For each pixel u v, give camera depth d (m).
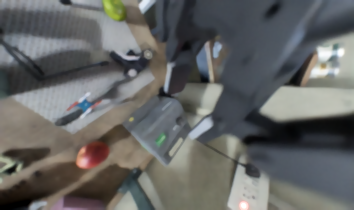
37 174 0.228
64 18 0.224
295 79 0.573
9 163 0.194
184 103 0.690
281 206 0.266
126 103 0.336
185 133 0.406
